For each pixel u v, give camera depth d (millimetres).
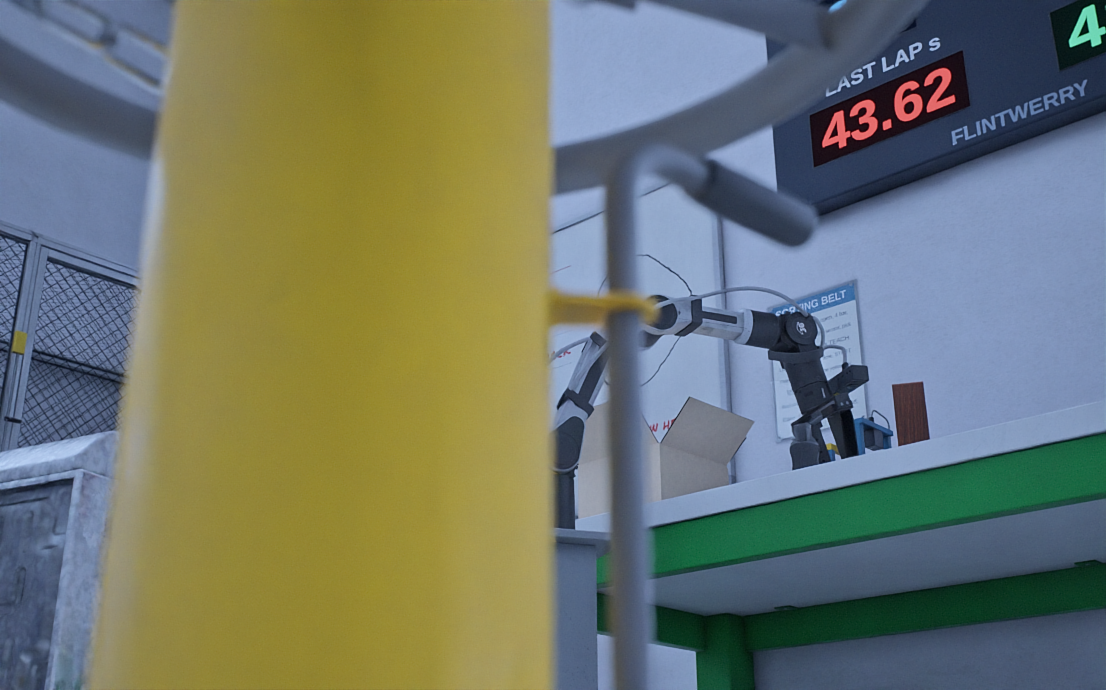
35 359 4349
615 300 312
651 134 476
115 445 2309
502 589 261
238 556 244
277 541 244
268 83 284
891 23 399
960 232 2558
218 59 293
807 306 2763
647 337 1994
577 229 3314
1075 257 2378
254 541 245
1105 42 2385
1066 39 2442
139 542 257
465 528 257
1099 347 2301
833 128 2768
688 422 2123
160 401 267
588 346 1930
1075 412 1517
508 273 287
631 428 304
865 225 2719
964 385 2462
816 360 2055
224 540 246
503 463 270
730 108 455
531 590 270
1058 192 2437
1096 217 2371
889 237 2670
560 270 3316
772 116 449
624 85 3360
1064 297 2372
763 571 2211
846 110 2757
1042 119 2437
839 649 2491
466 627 251
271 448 251
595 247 3250
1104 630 2163
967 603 2292
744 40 3108
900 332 2590
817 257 2782
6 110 4567
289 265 266
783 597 2430
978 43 2576
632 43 3384
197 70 297
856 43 410
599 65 3451
